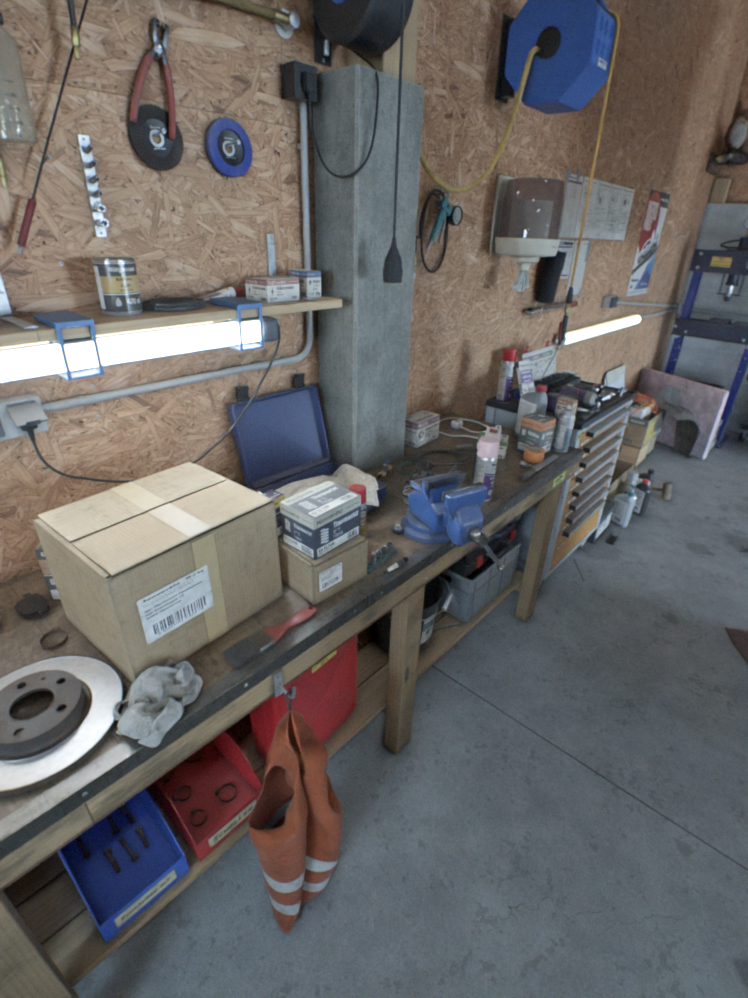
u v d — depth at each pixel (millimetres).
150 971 1218
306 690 1387
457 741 1829
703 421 4204
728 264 4172
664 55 2856
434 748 1802
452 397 2388
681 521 3317
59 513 974
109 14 966
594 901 1384
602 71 1691
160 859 1251
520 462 1904
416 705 1966
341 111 1294
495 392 2689
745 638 2336
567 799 1645
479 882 1422
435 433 2083
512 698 2008
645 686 2076
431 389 2237
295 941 1287
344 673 1522
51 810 727
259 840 1107
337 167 1363
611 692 2045
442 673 2114
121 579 822
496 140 1988
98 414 1220
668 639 2326
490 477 1580
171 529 933
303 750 1071
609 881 1429
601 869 1457
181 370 1341
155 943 1270
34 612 1072
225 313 1164
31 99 926
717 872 1451
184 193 1192
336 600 1166
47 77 932
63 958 1066
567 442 1989
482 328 2380
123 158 1073
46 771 764
